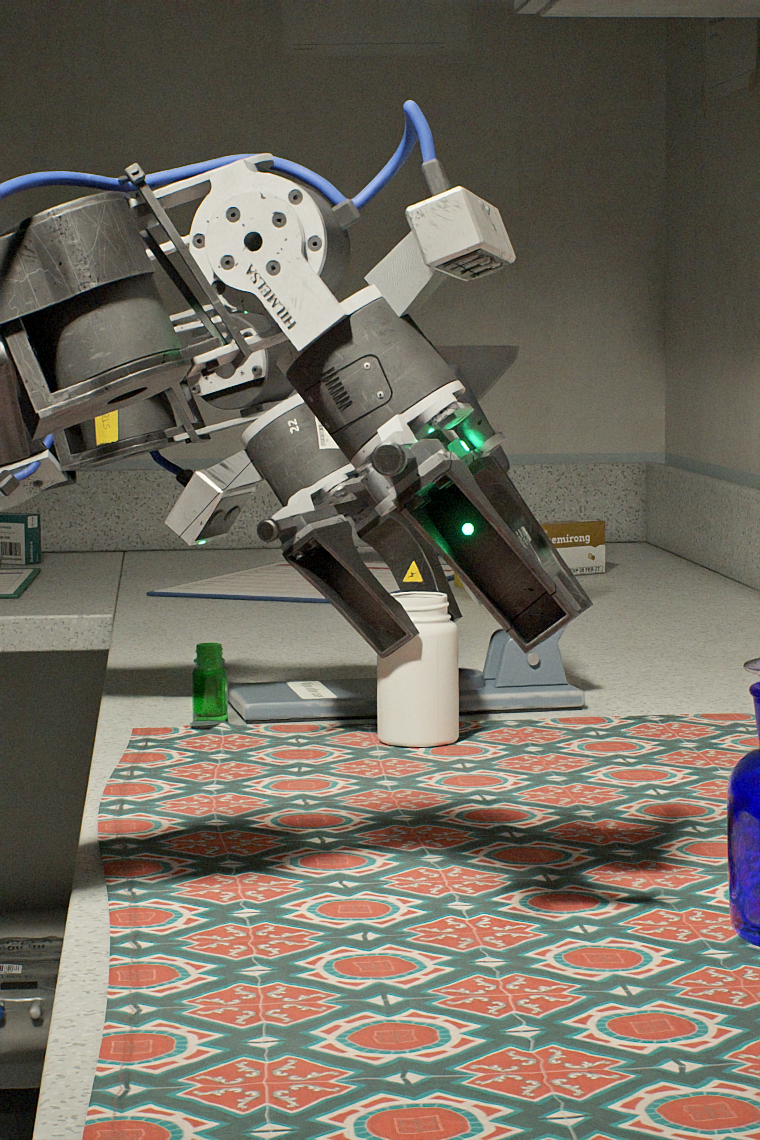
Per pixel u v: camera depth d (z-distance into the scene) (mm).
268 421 1343
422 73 2558
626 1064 762
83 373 913
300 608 2020
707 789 1210
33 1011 2134
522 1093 734
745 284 2252
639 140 2588
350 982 860
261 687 1493
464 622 1915
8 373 892
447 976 867
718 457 2374
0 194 892
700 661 1682
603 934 925
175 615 1978
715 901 976
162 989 853
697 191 2445
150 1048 783
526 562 902
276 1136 697
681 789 1211
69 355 914
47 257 908
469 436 977
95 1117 715
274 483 1352
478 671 1501
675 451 2572
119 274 911
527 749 1331
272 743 1357
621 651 1737
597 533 2276
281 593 2093
